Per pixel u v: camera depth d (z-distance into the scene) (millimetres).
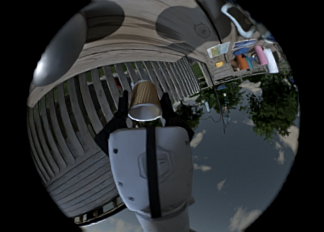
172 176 75
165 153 85
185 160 89
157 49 501
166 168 78
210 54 264
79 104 445
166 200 61
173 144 92
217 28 86
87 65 281
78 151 370
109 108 580
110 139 74
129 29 68
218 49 214
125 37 82
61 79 181
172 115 129
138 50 429
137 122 2661
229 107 5263
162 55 625
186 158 91
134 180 63
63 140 290
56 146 227
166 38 122
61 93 286
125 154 72
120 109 109
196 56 268
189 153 95
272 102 2144
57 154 217
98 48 228
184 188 74
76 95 392
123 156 70
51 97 205
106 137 92
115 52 338
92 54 238
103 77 1079
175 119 125
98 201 686
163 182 70
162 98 147
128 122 676
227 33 97
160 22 72
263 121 7513
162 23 75
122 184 59
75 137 372
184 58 1491
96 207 581
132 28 68
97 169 915
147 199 57
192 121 20585
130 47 362
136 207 50
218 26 77
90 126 503
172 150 88
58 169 178
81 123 419
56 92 419
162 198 61
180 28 95
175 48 175
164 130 96
